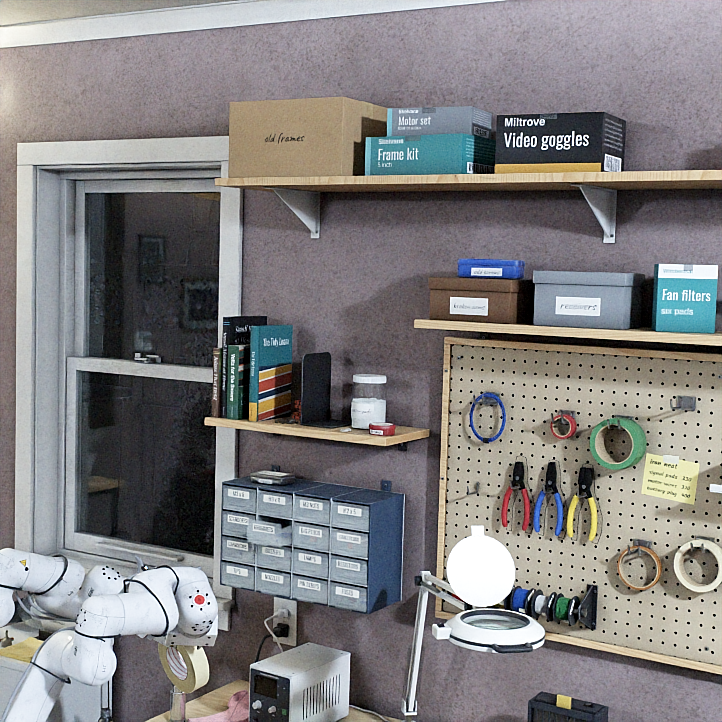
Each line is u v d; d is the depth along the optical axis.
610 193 2.558
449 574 2.268
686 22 2.469
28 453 3.492
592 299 2.419
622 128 2.495
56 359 3.536
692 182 2.294
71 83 3.352
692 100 2.471
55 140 3.395
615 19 2.545
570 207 2.617
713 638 2.481
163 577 2.405
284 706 2.718
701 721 2.528
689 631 2.506
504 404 2.696
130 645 3.347
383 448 2.893
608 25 2.554
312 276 2.973
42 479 3.521
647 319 2.542
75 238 3.534
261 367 2.867
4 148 3.500
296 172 2.706
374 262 2.879
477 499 2.743
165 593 2.384
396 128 2.614
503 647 2.115
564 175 2.367
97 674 2.271
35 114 3.429
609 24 2.552
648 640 2.553
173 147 3.158
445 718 2.843
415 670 2.727
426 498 2.839
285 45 2.979
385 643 2.918
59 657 2.319
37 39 3.394
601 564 2.598
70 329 3.545
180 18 3.115
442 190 2.745
